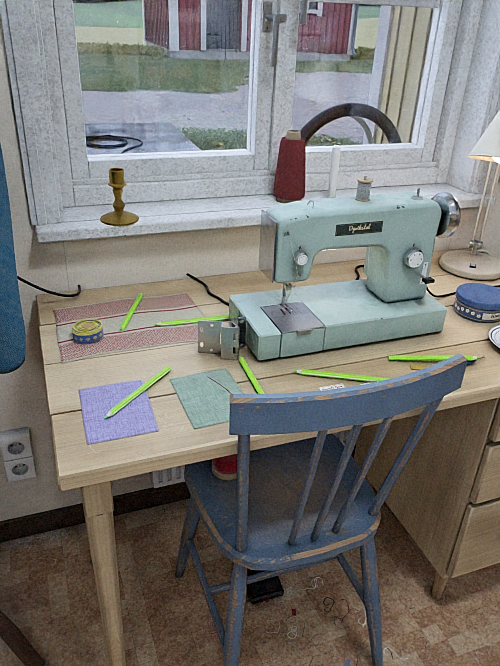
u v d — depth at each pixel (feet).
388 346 3.915
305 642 4.648
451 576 4.619
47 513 5.384
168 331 3.954
